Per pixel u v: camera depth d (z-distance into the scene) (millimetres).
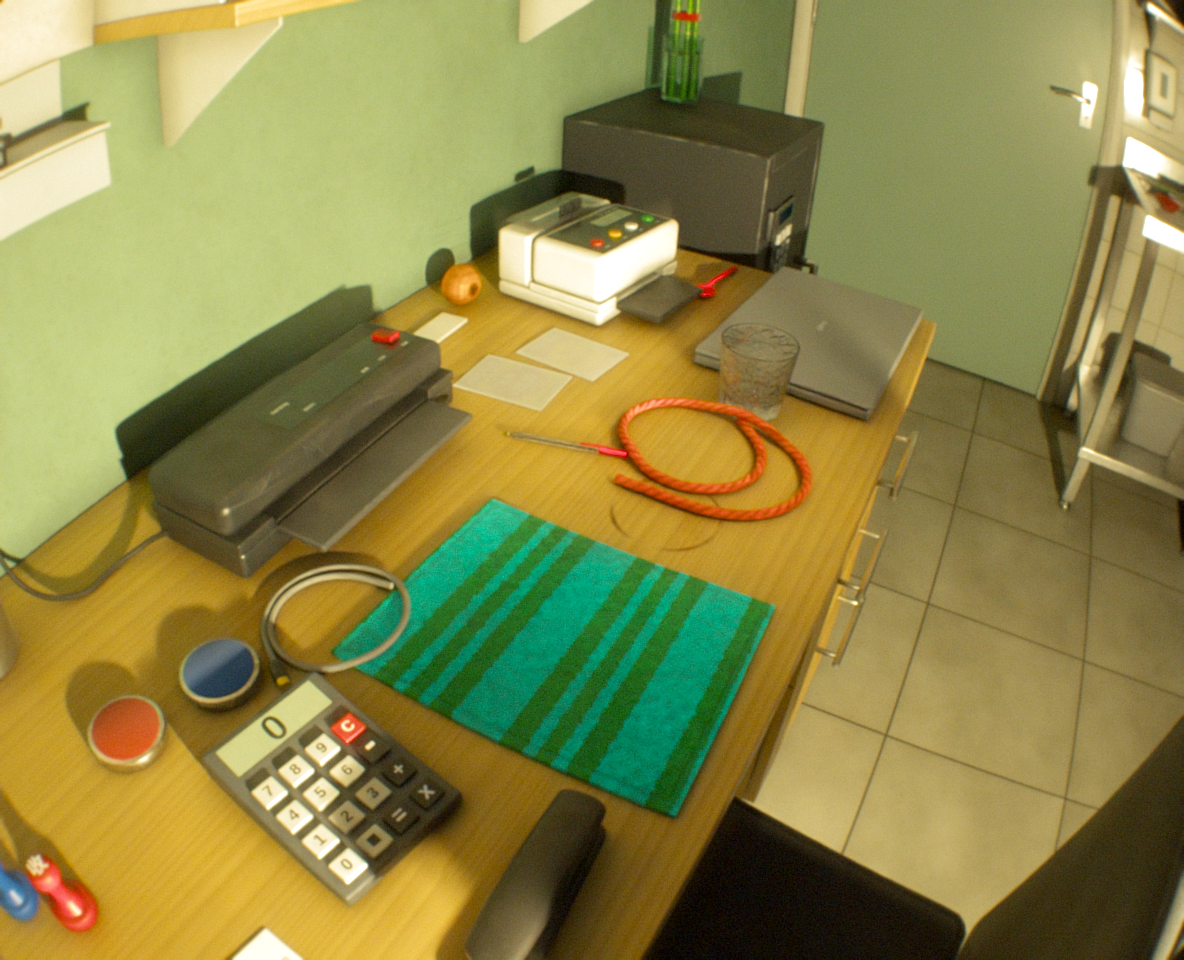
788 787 1423
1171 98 1725
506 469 861
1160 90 1735
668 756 593
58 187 540
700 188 1318
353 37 881
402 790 545
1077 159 2101
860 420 969
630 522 805
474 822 547
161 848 500
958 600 1810
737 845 842
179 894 474
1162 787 445
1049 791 1391
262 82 793
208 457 718
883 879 815
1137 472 1920
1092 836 526
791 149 1329
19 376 652
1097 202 2123
